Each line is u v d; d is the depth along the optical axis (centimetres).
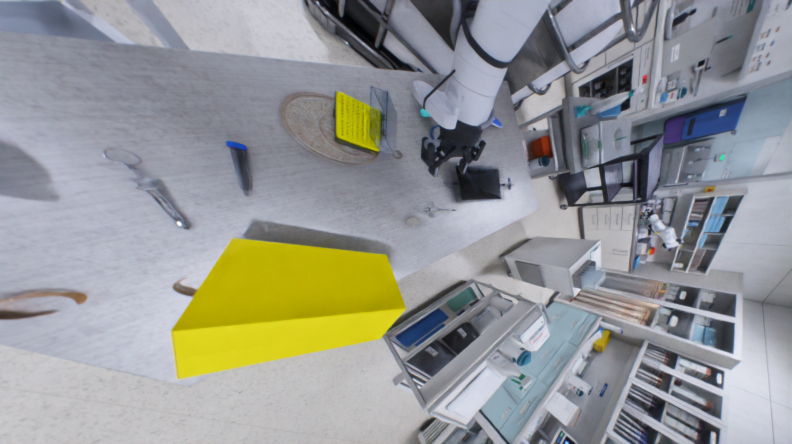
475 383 98.1
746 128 331.9
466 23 20.0
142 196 30.0
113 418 80.3
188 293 34.5
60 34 48.6
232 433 106.0
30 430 69.7
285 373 115.0
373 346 146.8
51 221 26.3
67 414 73.5
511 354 101.8
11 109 23.3
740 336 198.2
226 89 32.5
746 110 320.0
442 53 92.1
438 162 38.2
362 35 92.8
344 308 30.5
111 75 26.5
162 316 33.9
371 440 166.4
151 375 34.7
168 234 32.3
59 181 26.0
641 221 282.8
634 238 286.2
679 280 290.2
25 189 24.8
